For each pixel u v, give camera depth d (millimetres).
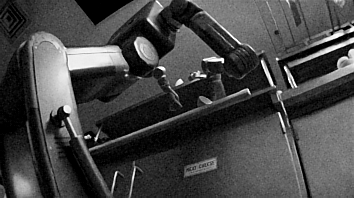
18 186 478
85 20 2585
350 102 693
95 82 627
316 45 1486
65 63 449
